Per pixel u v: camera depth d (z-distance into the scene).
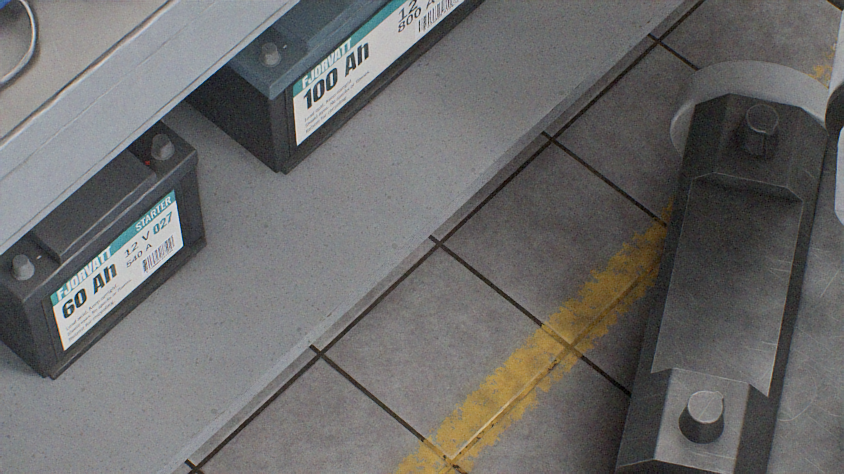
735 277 2.515
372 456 2.621
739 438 2.394
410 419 2.644
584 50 2.704
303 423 2.642
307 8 2.500
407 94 2.674
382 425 2.641
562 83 2.681
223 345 2.510
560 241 2.762
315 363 2.681
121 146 1.964
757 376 2.454
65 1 1.821
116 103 1.915
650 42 2.908
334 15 2.495
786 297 2.502
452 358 2.684
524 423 2.641
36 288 2.348
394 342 2.694
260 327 2.521
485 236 2.765
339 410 2.650
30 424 2.462
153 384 2.486
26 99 1.774
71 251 2.358
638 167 2.814
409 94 2.674
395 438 2.632
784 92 2.629
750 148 2.565
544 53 2.702
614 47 2.707
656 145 2.830
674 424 2.402
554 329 2.702
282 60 2.488
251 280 2.551
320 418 2.645
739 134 2.573
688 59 2.895
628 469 2.414
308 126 2.605
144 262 2.501
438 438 2.632
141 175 2.393
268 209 2.596
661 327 2.484
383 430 2.637
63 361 2.488
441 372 2.674
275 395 2.661
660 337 2.478
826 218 2.578
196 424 2.462
